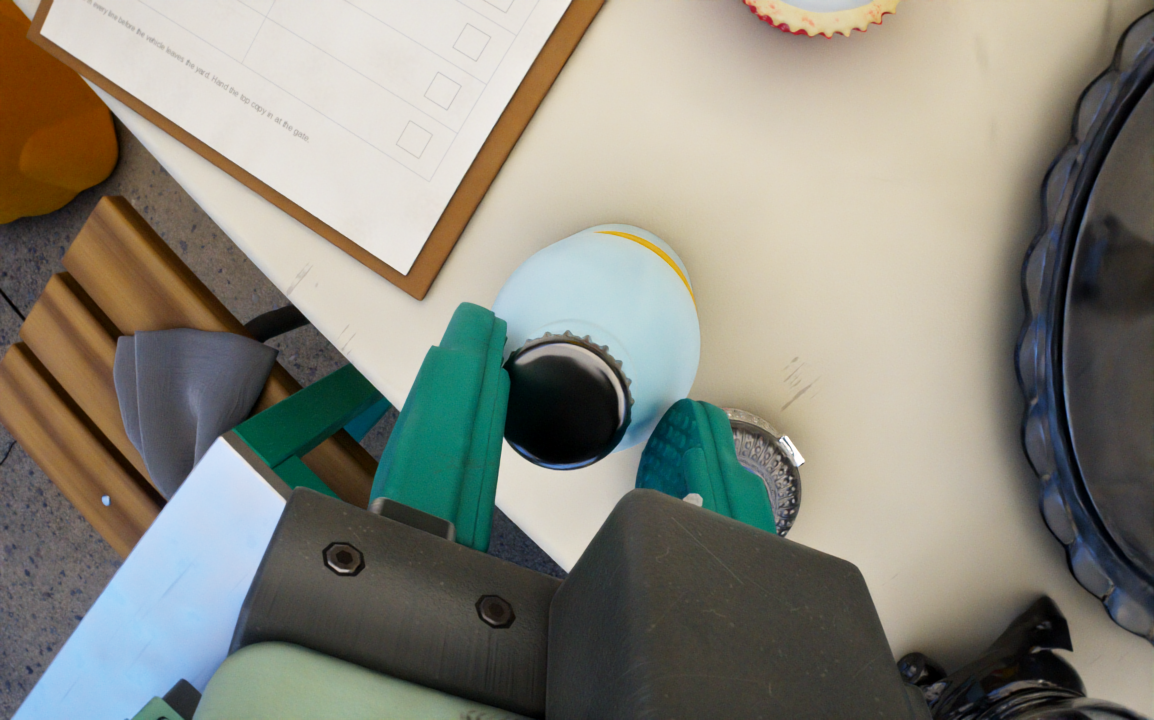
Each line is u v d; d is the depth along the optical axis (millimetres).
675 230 289
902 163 273
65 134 977
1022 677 266
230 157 297
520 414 152
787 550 80
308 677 66
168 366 642
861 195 277
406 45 280
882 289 283
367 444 1137
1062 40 255
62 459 691
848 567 83
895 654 313
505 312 186
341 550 81
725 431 166
